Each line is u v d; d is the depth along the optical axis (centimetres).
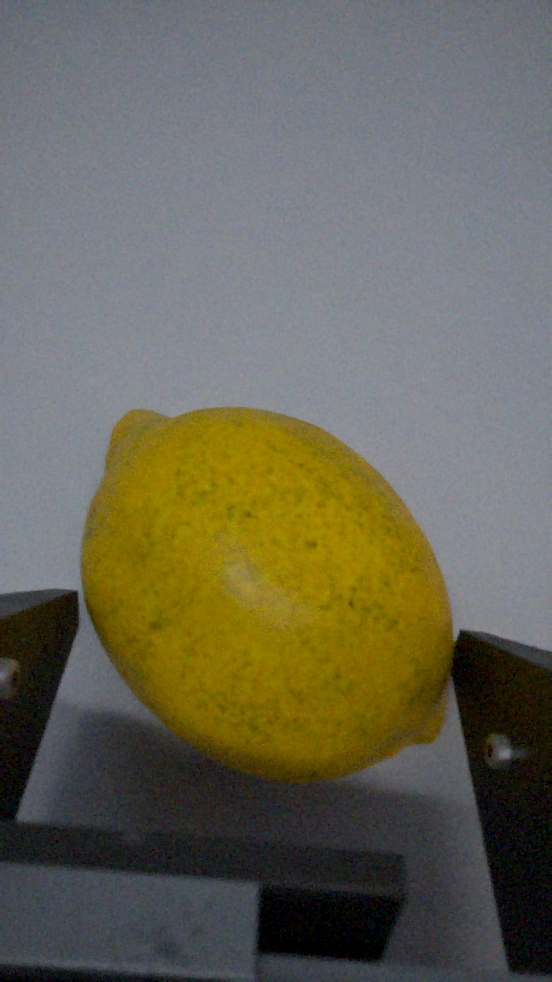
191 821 20.7
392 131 26.9
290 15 27.9
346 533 16.0
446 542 23.2
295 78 27.2
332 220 25.8
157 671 16.0
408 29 28.1
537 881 12.6
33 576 22.0
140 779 20.8
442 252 25.8
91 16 27.2
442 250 25.8
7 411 23.2
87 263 24.7
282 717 15.6
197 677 15.6
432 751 21.6
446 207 26.3
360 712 15.8
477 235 26.1
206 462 16.4
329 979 7.1
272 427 17.2
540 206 26.6
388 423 24.1
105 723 21.1
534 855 12.8
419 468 23.7
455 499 23.6
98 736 21.0
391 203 26.2
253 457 16.4
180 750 21.1
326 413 24.0
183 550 15.5
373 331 24.8
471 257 25.8
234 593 15.2
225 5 27.8
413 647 16.2
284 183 26.0
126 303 24.5
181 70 26.9
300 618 15.2
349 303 25.0
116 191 25.5
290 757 16.2
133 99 26.5
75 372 23.7
